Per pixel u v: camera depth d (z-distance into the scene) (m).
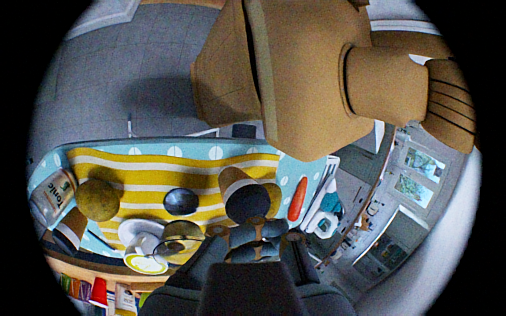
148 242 0.178
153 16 0.388
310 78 0.118
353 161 1.749
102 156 0.127
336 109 0.136
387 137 1.214
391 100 0.079
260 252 0.085
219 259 0.053
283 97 0.161
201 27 0.621
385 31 0.081
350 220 1.747
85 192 0.088
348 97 0.129
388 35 0.081
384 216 1.521
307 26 0.085
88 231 0.125
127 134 0.714
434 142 0.711
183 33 0.591
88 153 0.108
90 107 0.442
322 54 0.100
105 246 0.162
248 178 0.189
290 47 0.112
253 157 0.267
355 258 1.865
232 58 0.225
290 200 0.393
